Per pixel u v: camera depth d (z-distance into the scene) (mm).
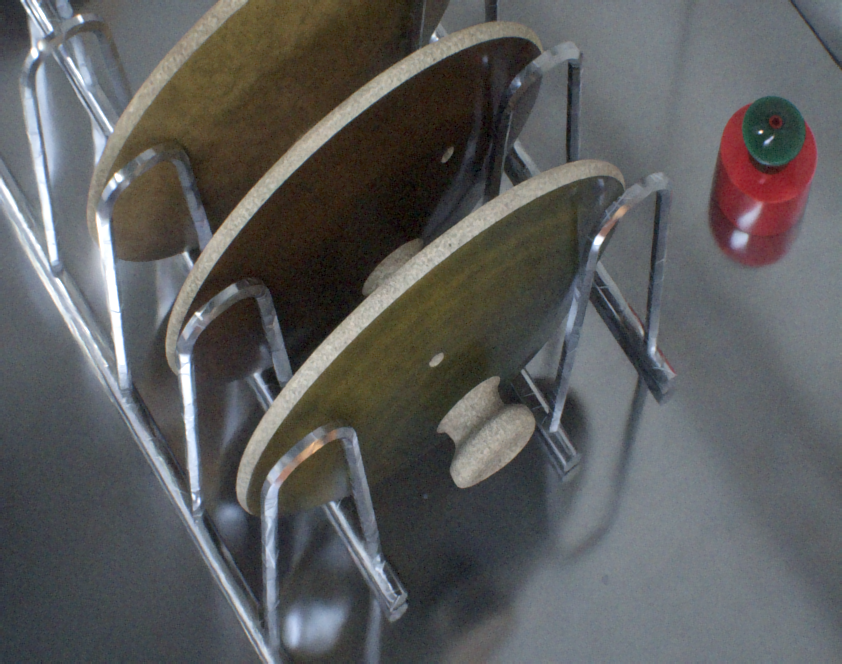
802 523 774
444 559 769
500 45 697
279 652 748
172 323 698
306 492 706
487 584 765
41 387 791
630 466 781
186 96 692
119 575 766
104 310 802
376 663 755
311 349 762
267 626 732
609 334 799
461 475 700
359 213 690
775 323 801
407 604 763
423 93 677
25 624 760
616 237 813
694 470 781
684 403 790
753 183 798
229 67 692
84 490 777
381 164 681
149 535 772
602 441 784
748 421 787
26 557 769
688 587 765
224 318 700
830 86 835
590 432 786
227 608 762
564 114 831
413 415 691
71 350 796
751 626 760
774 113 789
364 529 727
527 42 713
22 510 775
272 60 699
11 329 799
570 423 787
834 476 780
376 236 705
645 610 762
